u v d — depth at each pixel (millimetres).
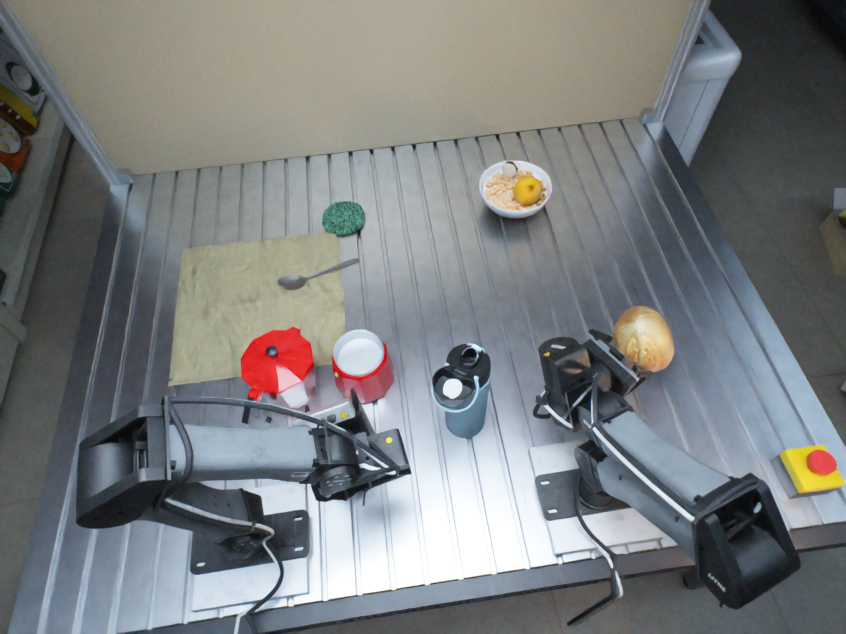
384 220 1357
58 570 958
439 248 1307
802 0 3123
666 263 1268
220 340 1189
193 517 685
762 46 3013
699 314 1192
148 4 1134
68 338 2161
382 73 1321
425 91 1375
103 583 945
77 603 931
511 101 1432
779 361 1128
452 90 1383
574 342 876
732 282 1233
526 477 1018
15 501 1836
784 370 1118
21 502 1834
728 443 1042
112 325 1218
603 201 1370
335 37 1237
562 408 897
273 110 1362
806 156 2569
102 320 1227
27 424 1977
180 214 1385
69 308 2235
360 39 1248
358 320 1207
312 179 1438
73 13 1131
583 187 1405
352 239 1328
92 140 1334
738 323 1177
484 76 1364
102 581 947
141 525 993
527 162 1360
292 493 998
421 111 1420
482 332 1183
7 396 2037
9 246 2227
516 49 1318
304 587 917
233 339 1189
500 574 937
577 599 1638
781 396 1089
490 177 1362
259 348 1039
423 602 918
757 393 1097
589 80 1414
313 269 1283
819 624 1592
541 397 910
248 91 1313
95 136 1351
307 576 927
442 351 1161
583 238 1310
